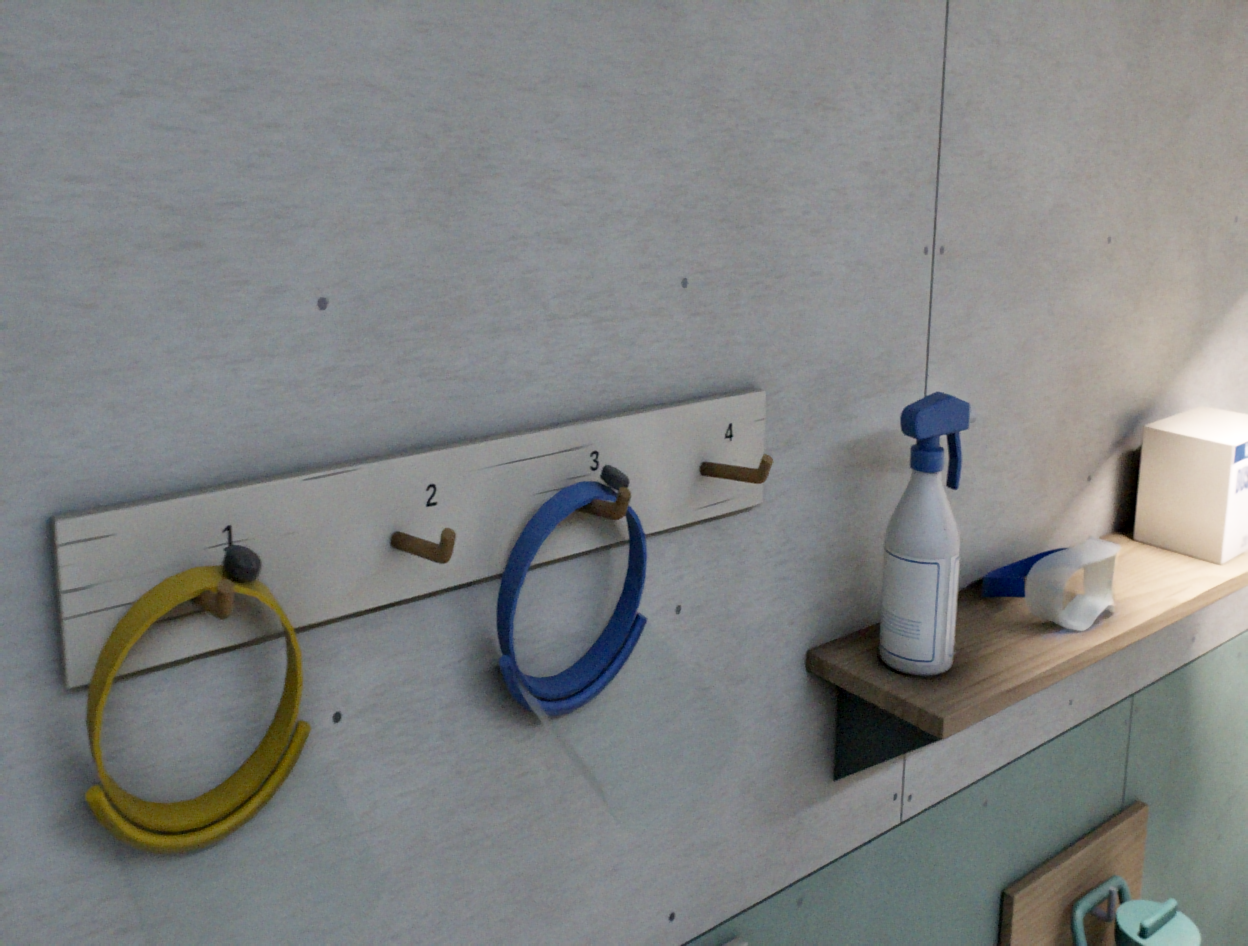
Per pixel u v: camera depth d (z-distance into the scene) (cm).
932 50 135.1
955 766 160.3
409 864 106.1
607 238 109.8
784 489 130.3
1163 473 169.4
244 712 94.0
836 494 136.0
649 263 113.4
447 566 101.9
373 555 97.2
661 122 111.7
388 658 101.6
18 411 80.3
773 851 138.4
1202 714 207.8
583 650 115.4
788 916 142.0
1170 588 156.0
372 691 101.1
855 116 128.6
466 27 97.4
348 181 92.9
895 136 133.2
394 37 93.5
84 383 82.7
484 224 101.2
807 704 138.3
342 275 93.7
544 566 110.8
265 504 90.6
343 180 92.6
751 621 130.1
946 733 121.8
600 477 107.1
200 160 85.5
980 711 125.3
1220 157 181.9
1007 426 156.0
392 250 96.1
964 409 128.9
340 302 93.9
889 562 130.1
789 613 133.9
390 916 105.7
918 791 155.5
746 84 117.8
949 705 123.9
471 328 101.9
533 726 112.8
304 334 92.4
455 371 101.6
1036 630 142.6
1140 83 164.2
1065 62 152.1
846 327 132.8
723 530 125.2
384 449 98.4
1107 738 186.7
